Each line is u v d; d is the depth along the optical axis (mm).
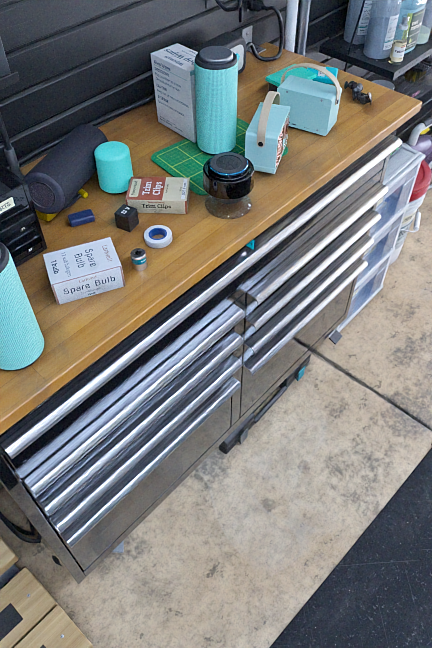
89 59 1110
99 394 950
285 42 1443
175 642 1384
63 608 1435
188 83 1050
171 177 1022
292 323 1472
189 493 1639
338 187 1189
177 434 1262
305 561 1511
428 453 1713
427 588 1459
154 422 1179
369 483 1656
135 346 912
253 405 1617
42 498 980
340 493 1636
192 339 1098
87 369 882
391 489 1643
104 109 1206
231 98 1022
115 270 852
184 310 966
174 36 1245
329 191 1177
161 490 1418
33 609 1353
